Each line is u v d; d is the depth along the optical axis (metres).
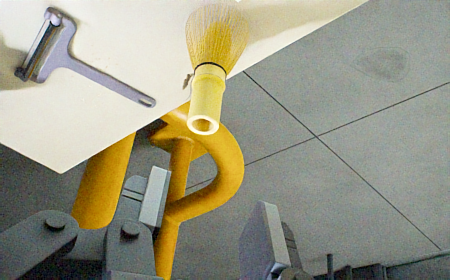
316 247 2.648
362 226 2.372
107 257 0.102
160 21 0.403
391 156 1.820
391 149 1.780
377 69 1.429
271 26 0.398
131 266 0.102
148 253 0.109
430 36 1.299
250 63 0.438
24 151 0.606
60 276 0.105
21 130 0.564
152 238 0.123
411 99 1.531
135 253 0.107
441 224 2.292
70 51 0.442
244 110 1.652
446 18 1.241
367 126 1.672
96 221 0.784
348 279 2.801
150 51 0.435
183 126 1.091
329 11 0.379
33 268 0.091
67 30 0.413
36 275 0.094
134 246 0.109
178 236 2.666
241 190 2.146
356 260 2.776
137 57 0.442
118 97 0.496
